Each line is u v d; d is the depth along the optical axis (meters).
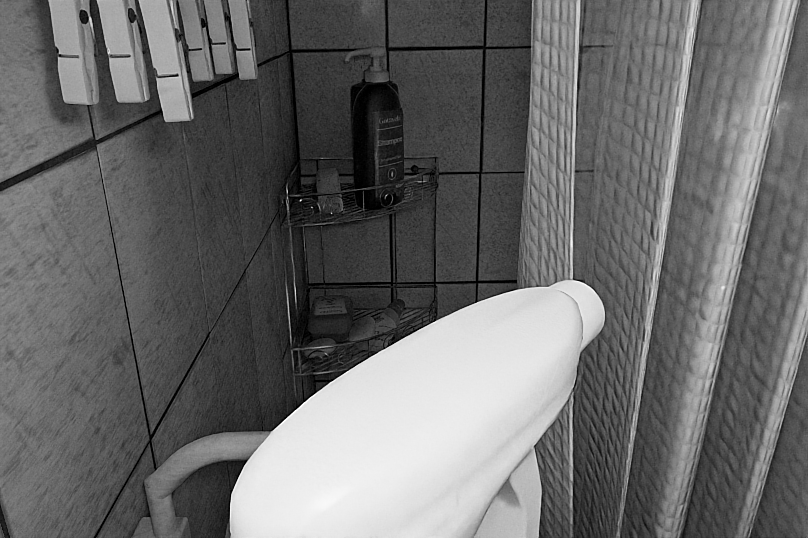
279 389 0.950
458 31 1.071
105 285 0.394
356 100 0.954
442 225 1.194
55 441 0.335
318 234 1.201
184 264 0.539
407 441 0.102
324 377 1.313
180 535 0.421
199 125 0.586
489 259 1.219
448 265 1.223
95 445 0.379
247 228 0.763
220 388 0.642
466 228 1.196
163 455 0.486
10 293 0.299
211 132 0.623
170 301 0.505
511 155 1.146
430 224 1.194
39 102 0.325
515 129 1.130
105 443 0.391
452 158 1.149
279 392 0.950
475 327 0.133
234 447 0.392
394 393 0.111
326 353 1.026
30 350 0.314
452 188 1.169
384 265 1.224
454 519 0.109
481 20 1.065
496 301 0.144
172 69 0.256
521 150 1.143
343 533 0.094
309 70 1.094
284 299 1.000
